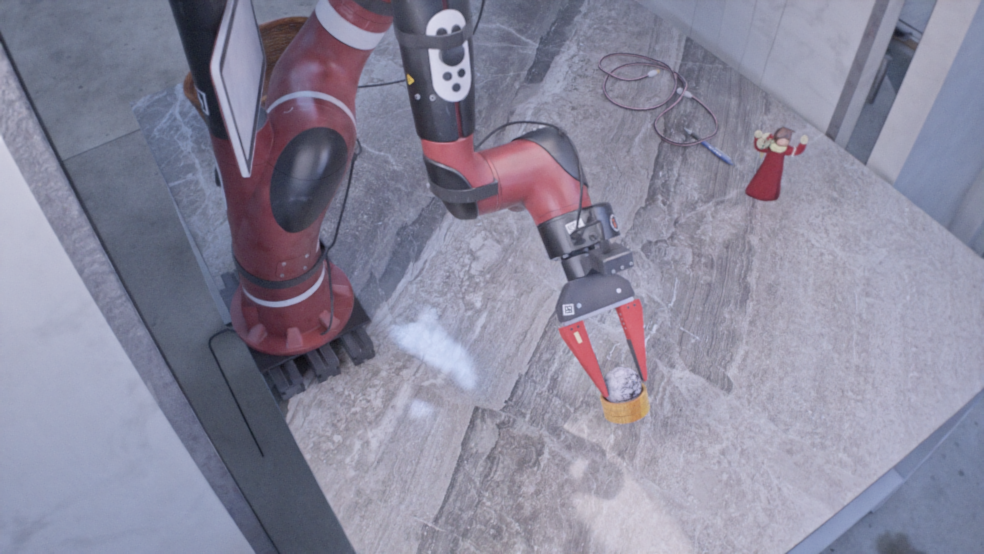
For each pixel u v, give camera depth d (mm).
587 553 1065
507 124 1078
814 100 1731
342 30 1063
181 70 3279
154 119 1701
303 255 1114
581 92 1749
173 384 898
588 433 1188
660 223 1479
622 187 1544
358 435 1187
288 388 1207
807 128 1673
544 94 1743
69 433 851
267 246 1070
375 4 1033
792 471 1141
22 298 697
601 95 1742
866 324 1320
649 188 1542
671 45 1880
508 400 1227
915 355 1276
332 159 1018
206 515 1128
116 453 921
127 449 928
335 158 1022
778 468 1145
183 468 1020
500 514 1104
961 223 2191
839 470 1140
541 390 1239
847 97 1632
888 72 1751
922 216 1497
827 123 1719
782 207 1509
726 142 1637
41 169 624
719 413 1209
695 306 1348
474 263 1414
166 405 915
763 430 1188
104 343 796
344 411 1214
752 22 1824
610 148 1621
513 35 1904
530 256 1424
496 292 1370
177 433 962
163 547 1119
